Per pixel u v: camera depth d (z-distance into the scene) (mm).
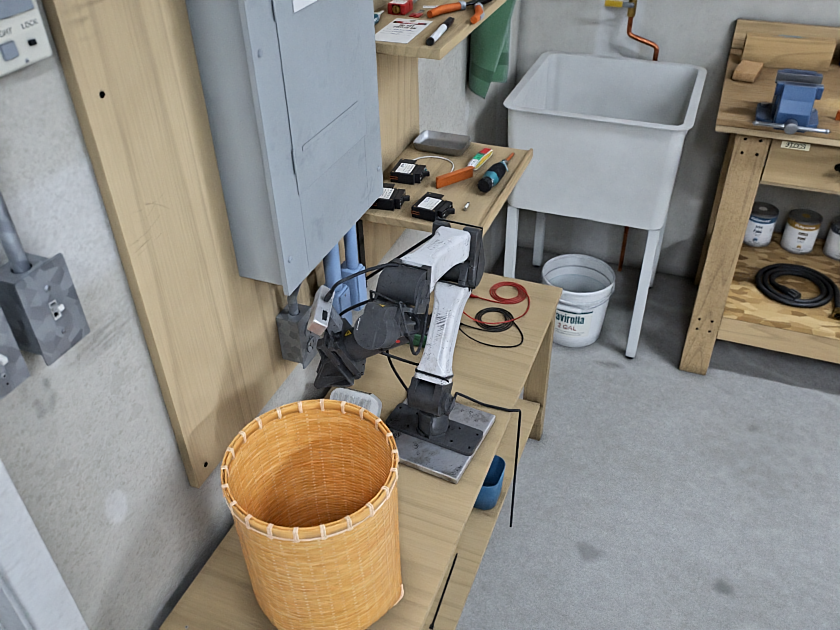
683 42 2521
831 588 1888
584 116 2147
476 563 1779
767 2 2365
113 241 992
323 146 1232
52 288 843
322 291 1222
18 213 842
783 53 2269
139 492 1157
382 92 1654
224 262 1213
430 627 1645
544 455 2261
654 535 2024
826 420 2358
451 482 1477
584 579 1920
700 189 2787
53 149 869
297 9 1071
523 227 3159
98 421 1037
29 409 916
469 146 1854
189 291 1141
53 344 861
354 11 1236
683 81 2497
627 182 2224
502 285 2014
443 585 1733
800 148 2008
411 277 1196
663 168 2158
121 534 1137
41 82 834
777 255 2633
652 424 2357
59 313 861
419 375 1462
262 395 1425
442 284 1436
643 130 2112
